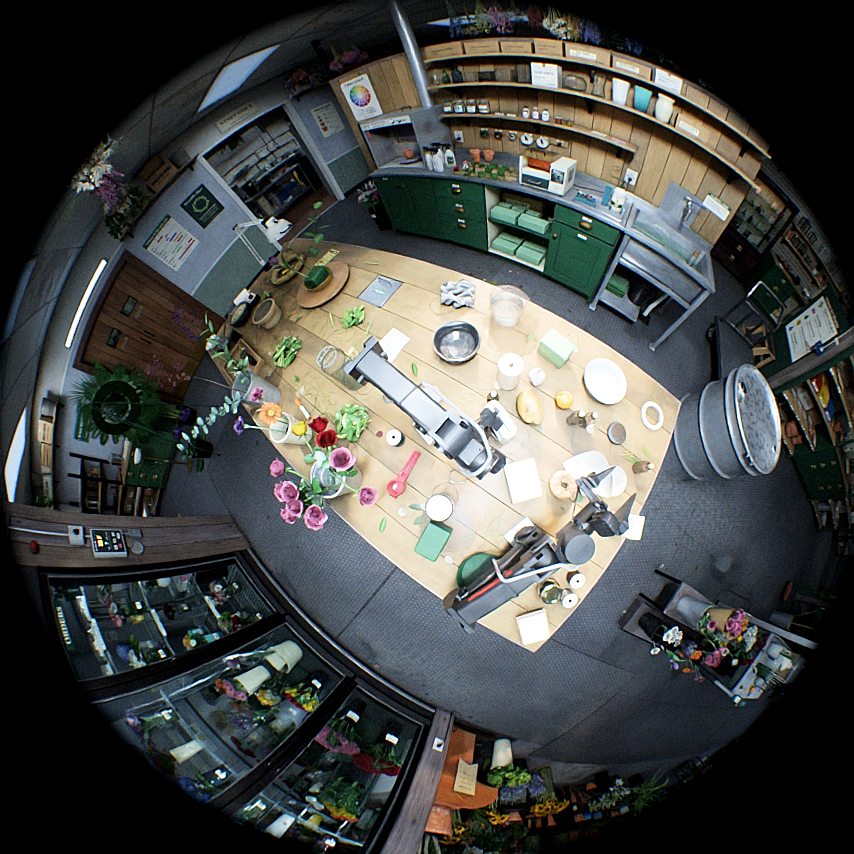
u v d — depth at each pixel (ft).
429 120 3.061
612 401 2.346
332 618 5.265
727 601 2.697
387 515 2.653
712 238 2.043
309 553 5.776
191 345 8.079
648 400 2.297
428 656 4.615
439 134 3.627
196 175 2.985
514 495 2.286
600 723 2.728
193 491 7.376
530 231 4.761
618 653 3.561
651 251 2.968
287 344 3.394
